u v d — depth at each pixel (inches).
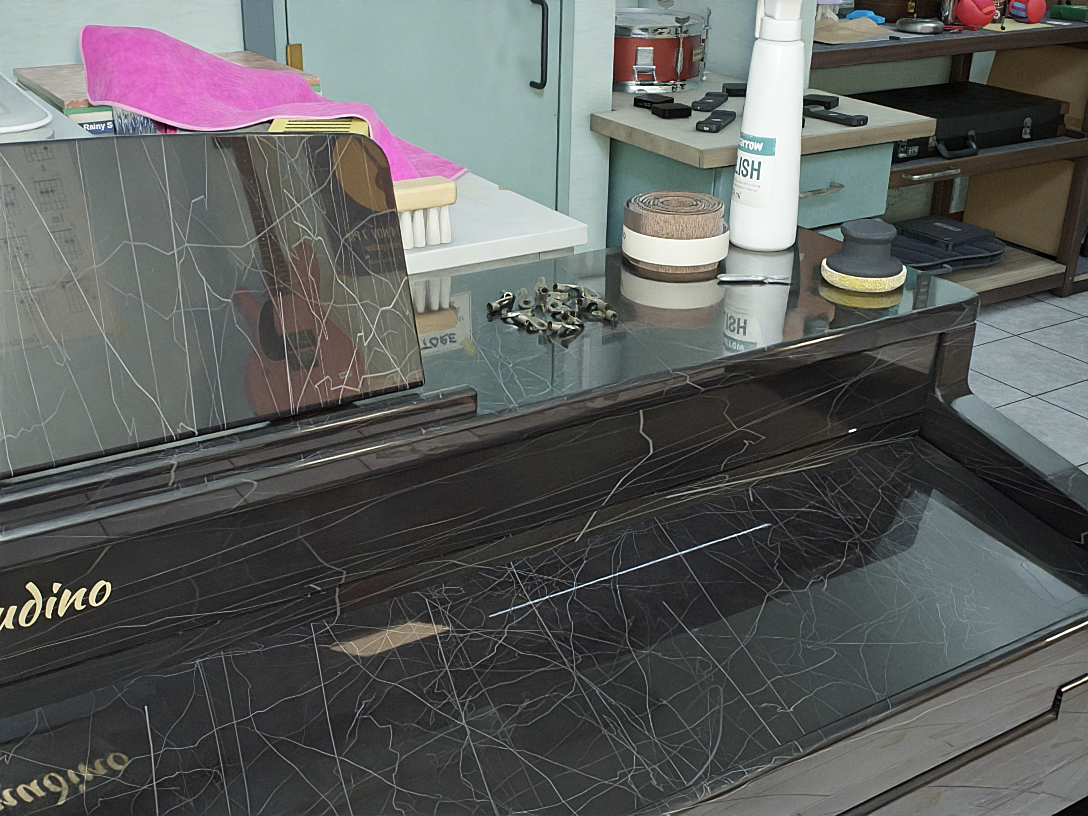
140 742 28.09
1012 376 130.80
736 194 44.33
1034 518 38.97
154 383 29.31
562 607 33.31
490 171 88.70
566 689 30.78
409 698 30.02
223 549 29.60
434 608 32.78
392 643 31.53
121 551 28.19
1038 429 119.32
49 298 28.04
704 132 86.12
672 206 42.36
